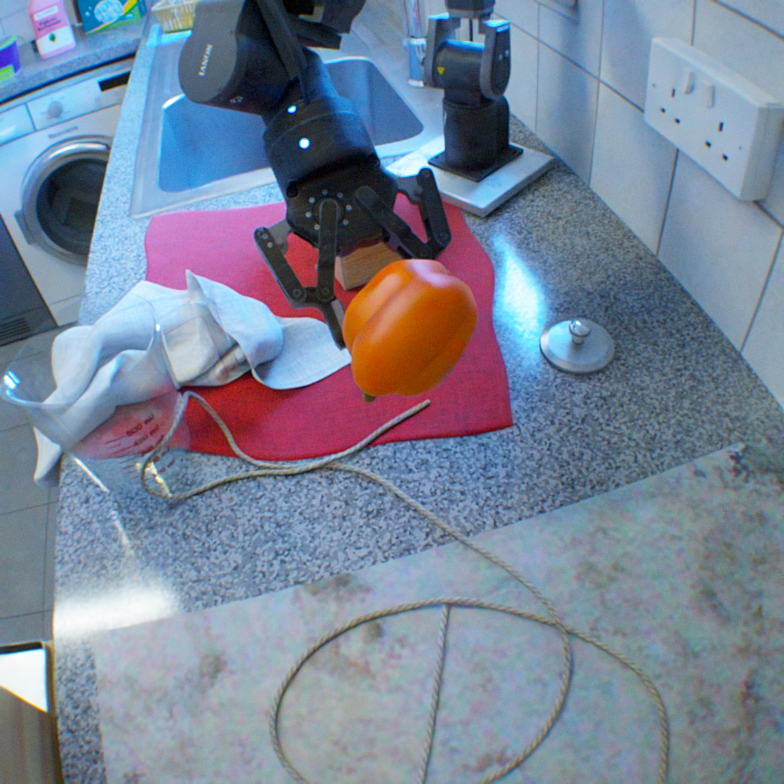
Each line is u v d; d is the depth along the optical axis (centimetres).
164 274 68.0
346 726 34.9
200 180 117.9
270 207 75.1
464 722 34.4
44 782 32.4
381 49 112.1
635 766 30.8
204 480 48.7
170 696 36.8
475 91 65.3
